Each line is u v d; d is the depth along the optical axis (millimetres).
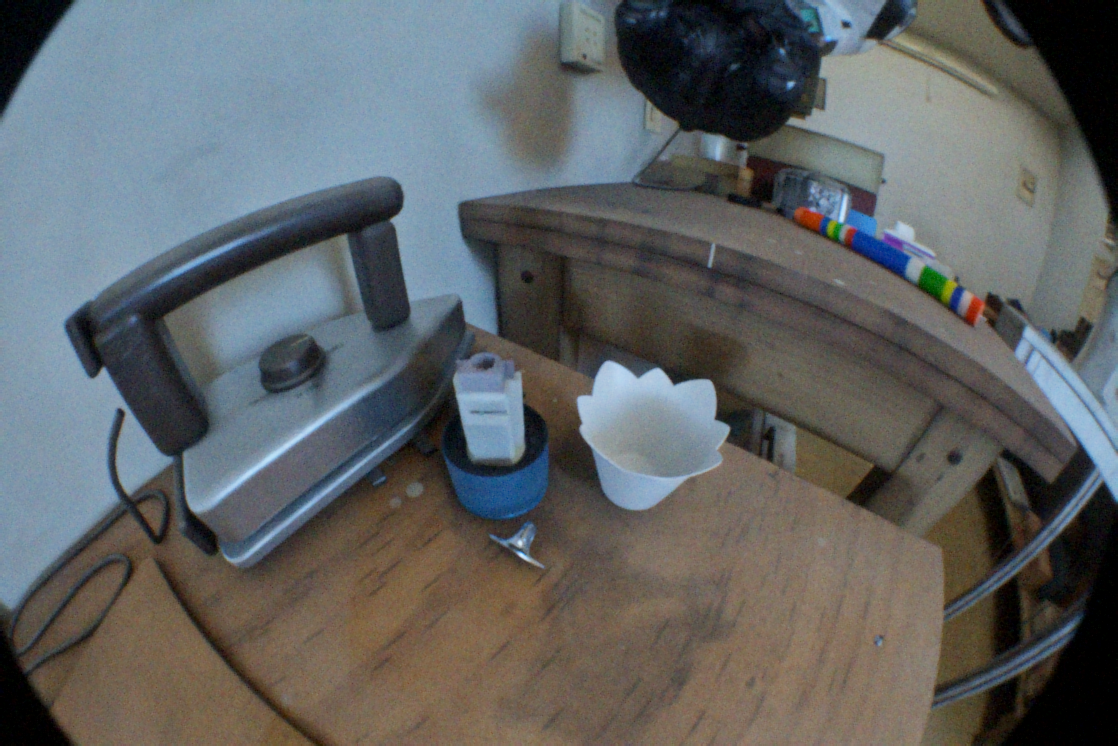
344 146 188
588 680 87
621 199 289
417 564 125
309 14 104
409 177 243
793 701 62
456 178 279
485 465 139
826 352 178
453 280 330
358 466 138
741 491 150
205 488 81
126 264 93
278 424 111
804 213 287
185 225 121
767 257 152
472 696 82
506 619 108
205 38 61
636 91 425
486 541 136
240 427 108
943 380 96
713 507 144
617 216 209
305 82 137
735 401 1030
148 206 93
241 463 94
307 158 171
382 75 176
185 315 143
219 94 96
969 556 433
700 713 70
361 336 166
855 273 156
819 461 1013
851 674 60
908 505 153
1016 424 53
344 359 148
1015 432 53
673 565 123
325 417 120
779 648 83
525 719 75
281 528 108
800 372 198
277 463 104
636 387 158
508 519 143
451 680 86
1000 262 647
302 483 116
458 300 206
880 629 70
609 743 66
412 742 63
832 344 145
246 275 172
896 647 58
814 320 148
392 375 145
